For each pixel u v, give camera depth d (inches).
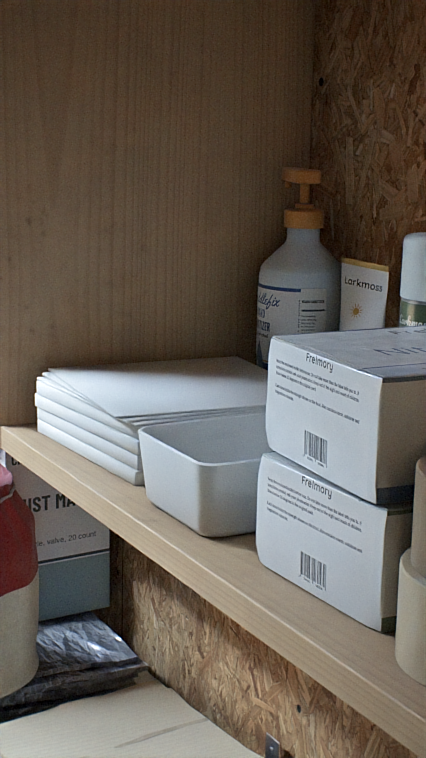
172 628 57.58
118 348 42.48
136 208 41.79
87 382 38.85
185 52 41.52
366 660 24.56
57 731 50.53
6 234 39.90
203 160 42.58
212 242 43.34
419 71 38.91
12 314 40.51
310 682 47.44
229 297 44.07
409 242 35.80
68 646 57.73
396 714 22.97
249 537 31.24
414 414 25.28
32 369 41.19
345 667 24.33
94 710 52.21
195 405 36.28
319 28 43.44
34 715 51.67
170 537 31.12
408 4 39.11
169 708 52.48
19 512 53.17
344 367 25.99
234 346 44.55
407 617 23.81
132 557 60.85
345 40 42.16
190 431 34.16
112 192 41.29
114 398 36.90
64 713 51.84
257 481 30.93
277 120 43.59
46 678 54.84
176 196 42.38
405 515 25.40
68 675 55.11
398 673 24.04
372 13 40.75
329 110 43.31
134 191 41.64
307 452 27.59
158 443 32.13
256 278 44.42
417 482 23.78
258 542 29.42
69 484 36.15
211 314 43.87
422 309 35.75
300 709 48.21
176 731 50.62
